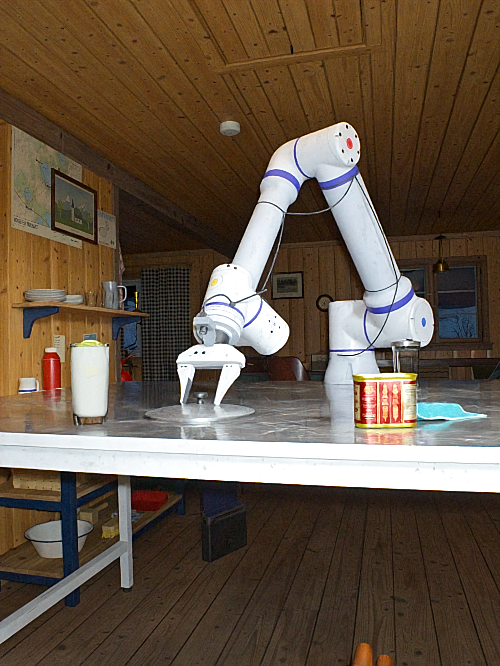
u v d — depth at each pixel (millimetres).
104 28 1922
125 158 3294
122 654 1727
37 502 2111
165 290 6439
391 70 2275
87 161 3039
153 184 3841
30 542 2423
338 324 1827
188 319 6400
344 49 2081
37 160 2600
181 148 3153
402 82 2382
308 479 735
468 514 3091
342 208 1515
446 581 2218
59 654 1725
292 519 3110
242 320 1155
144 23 1902
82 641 1807
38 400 1424
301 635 1831
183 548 2680
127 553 2188
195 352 1115
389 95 2512
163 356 6379
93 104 2541
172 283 6375
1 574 2151
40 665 1660
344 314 1814
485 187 4040
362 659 580
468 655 1666
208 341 1106
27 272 2519
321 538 2782
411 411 837
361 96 2525
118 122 2759
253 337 1243
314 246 6083
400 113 2713
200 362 1105
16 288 2437
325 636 1820
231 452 756
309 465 735
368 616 1949
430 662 1639
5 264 2371
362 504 3363
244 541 2693
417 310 1663
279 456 737
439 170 3630
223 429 863
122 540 2195
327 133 1421
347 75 2316
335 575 2320
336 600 2085
